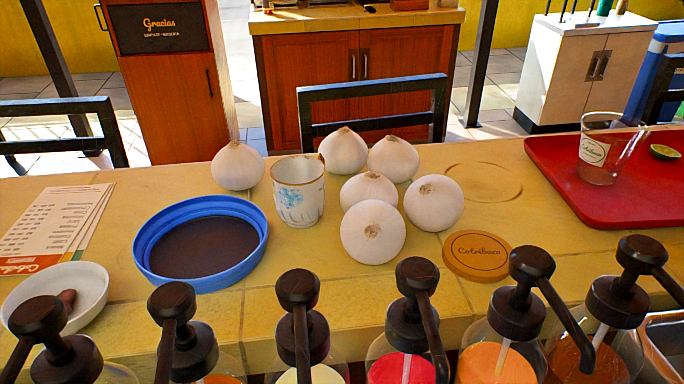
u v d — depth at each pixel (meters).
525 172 0.780
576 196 0.715
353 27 2.438
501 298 0.375
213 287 0.559
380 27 2.456
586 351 0.285
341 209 0.703
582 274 0.579
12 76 4.300
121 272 0.598
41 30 2.568
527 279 0.333
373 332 0.527
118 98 3.835
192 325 0.358
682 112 3.299
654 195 0.713
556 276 0.577
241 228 0.664
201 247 0.627
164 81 2.458
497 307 0.368
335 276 0.584
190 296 0.315
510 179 0.763
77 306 0.547
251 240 0.641
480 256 0.588
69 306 0.528
